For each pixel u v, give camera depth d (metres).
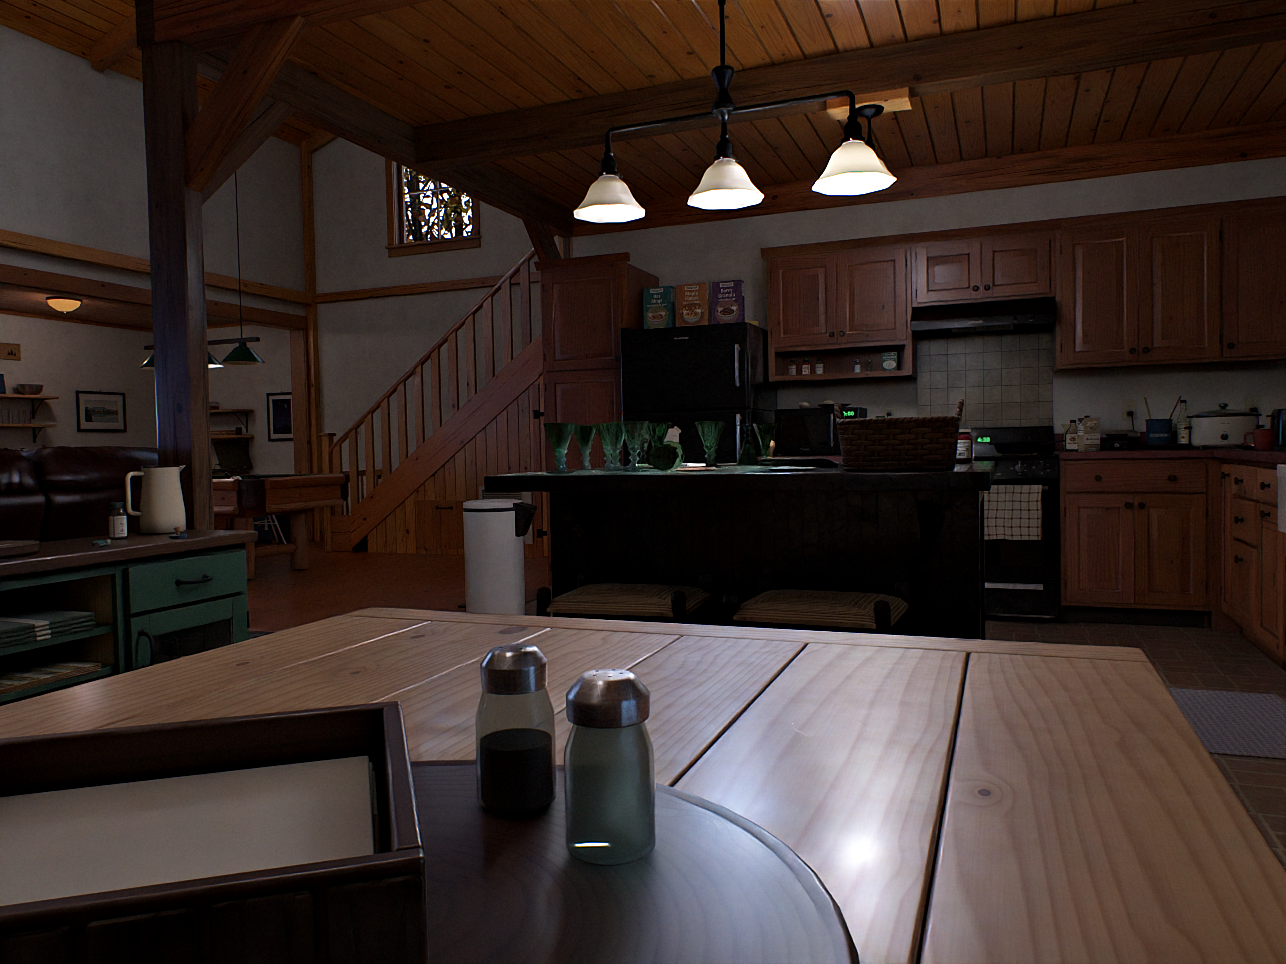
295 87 3.997
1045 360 5.479
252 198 9.775
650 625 1.234
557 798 0.532
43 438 10.073
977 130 5.055
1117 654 1.014
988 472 1.904
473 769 0.584
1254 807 2.482
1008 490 4.919
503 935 0.384
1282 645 3.571
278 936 0.266
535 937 0.382
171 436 3.406
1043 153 5.436
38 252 7.542
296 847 0.340
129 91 8.407
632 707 0.445
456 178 5.171
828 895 0.410
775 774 0.670
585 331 5.893
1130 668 0.952
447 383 9.962
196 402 3.383
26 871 0.325
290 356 10.557
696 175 5.787
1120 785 0.635
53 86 7.735
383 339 10.241
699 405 5.475
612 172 2.762
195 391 3.380
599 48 3.909
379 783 0.449
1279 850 2.224
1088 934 0.446
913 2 3.559
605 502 2.549
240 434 10.809
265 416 10.893
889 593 2.279
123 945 0.255
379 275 10.225
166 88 3.345
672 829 0.486
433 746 0.750
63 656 2.571
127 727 0.422
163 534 2.828
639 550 2.519
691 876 0.433
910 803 0.611
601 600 2.191
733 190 2.725
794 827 0.577
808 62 4.055
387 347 10.226
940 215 5.669
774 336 5.731
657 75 4.208
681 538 2.473
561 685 0.933
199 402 3.397
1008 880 0.502
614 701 0.442
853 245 5.541
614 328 5.818
